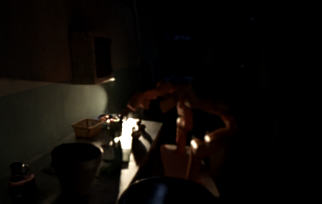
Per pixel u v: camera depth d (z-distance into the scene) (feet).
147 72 20.502
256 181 5.396
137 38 12.272
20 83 5.144
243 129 12.196
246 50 12.957
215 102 3.582
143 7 18.471
